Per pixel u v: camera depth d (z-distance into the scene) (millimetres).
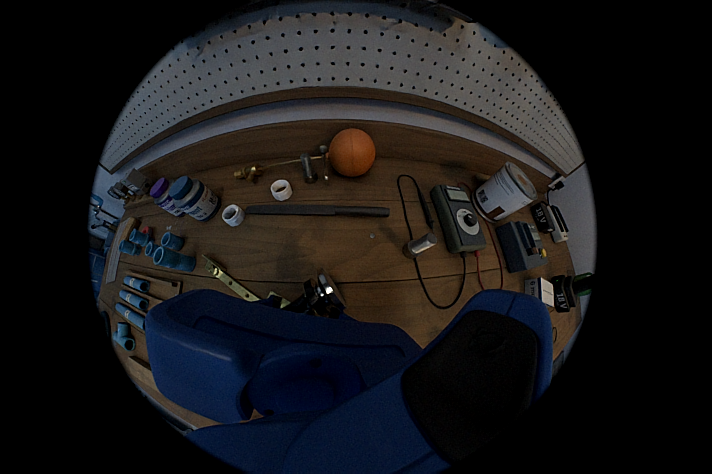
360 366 64
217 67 115
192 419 92
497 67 94
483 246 212
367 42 118
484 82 129
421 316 197
